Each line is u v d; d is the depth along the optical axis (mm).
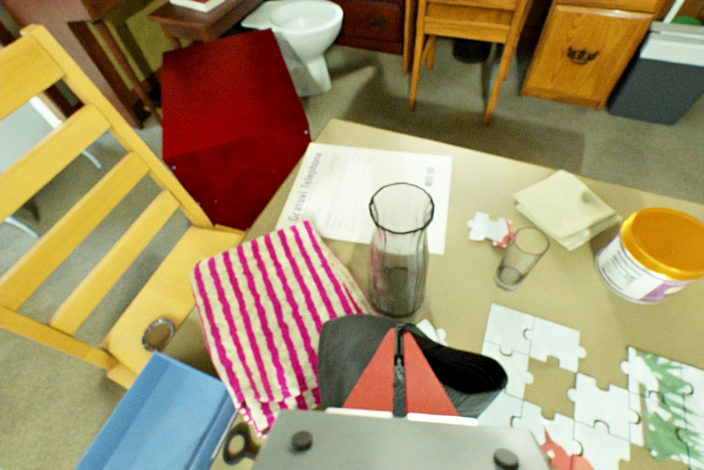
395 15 1994
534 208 576
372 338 312
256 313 484
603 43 1509
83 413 1130
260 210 1307
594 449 392
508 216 582
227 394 455
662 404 411
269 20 1734
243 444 424
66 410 1139
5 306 592
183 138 1060
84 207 675
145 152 767
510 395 431
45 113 2115
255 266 527
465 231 571
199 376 471
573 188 586
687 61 1424
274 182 1219
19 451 1081
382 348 191
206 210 1226
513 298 501
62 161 631
